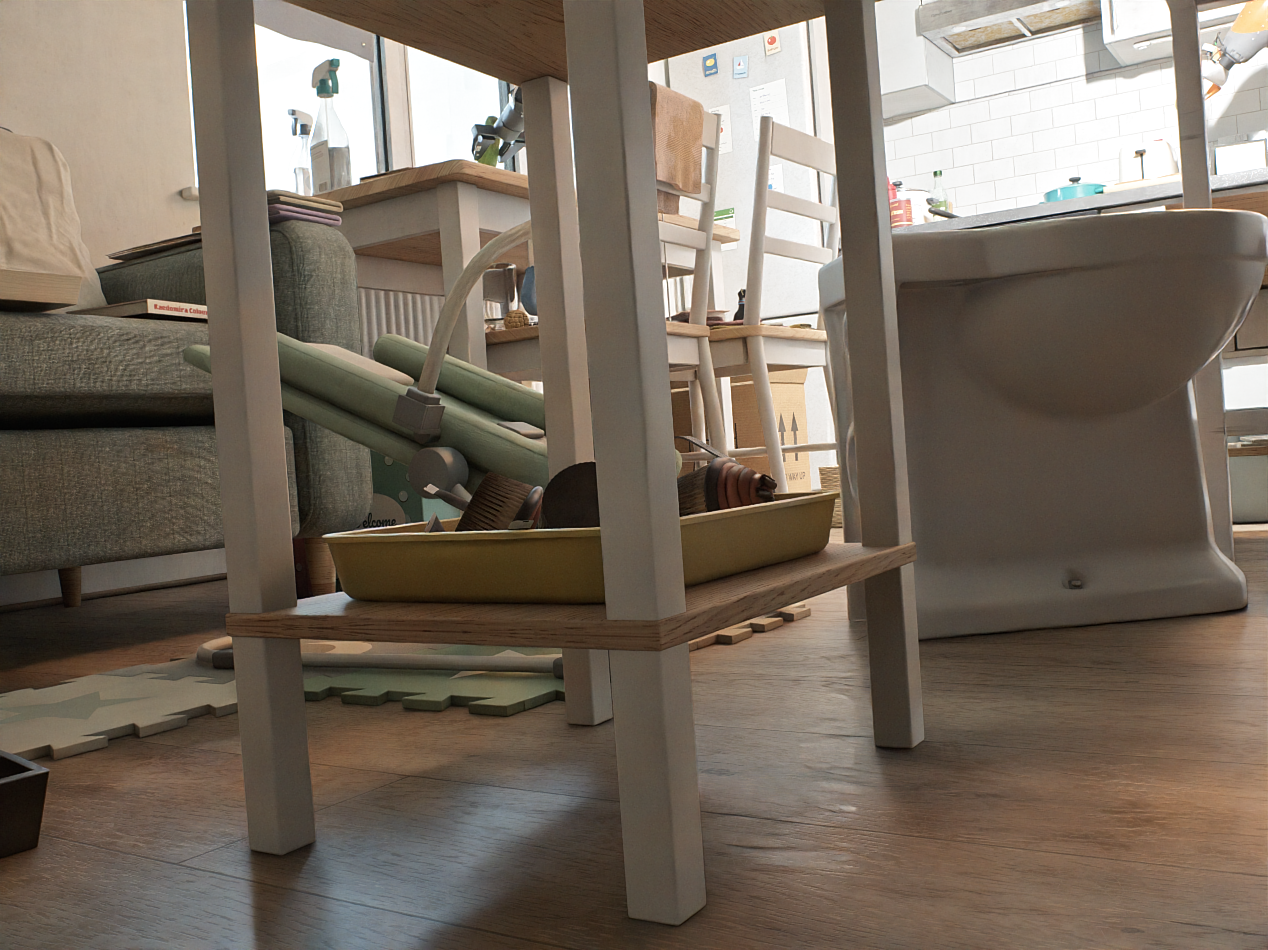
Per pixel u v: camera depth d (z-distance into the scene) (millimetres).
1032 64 4280
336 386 1284
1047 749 780
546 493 640
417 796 776
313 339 1766
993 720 869
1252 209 1766
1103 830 617
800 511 751
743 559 691
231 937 555
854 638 1270
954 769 750
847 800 702
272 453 680
